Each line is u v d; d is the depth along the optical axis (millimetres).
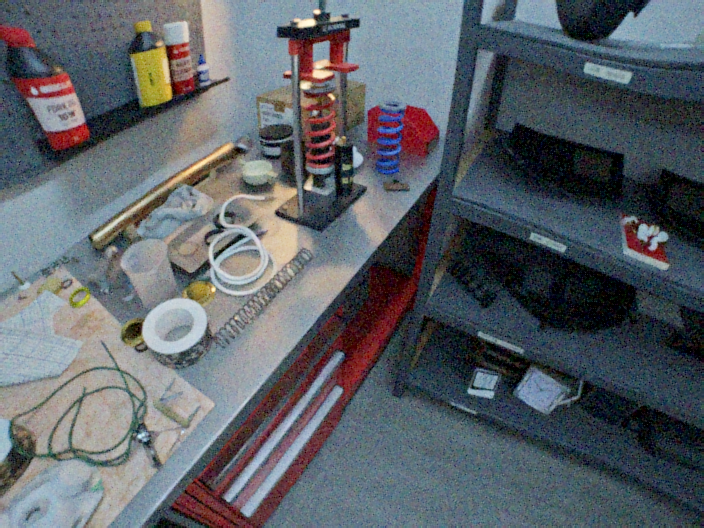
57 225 762
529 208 835
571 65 551
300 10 1239
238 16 1009
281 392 764
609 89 943
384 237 862
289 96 1142
